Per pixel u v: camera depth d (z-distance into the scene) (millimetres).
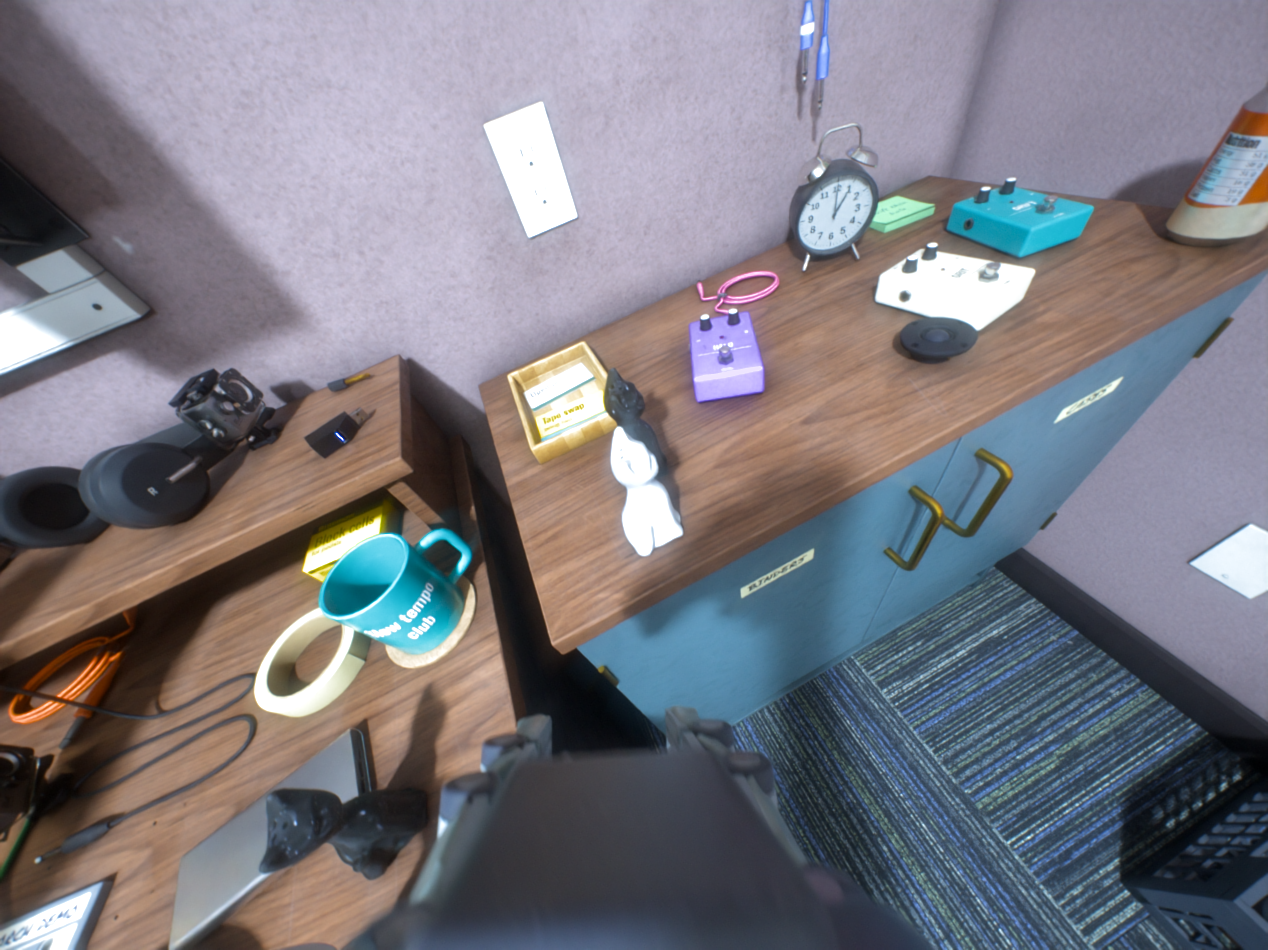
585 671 711
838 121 581
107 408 462
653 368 514
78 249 377
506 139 448
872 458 347
